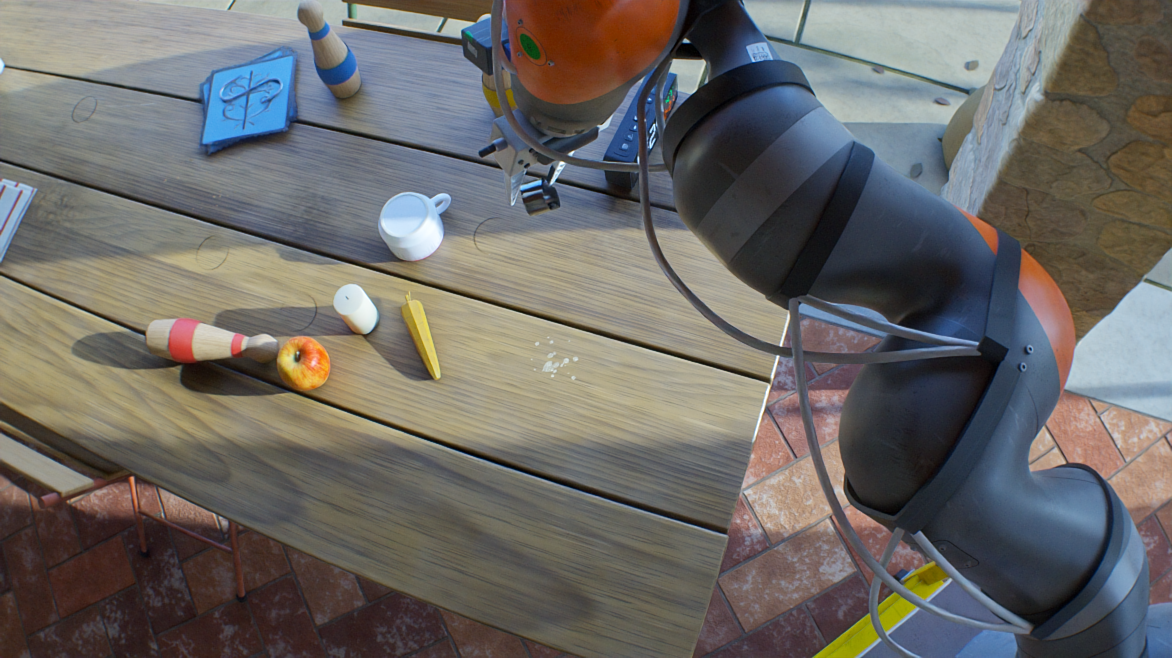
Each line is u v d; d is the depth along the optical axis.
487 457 1.227
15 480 2.050
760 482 1.949
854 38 2.379
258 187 1.415
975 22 2.386
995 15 2.395
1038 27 1.233
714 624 1.838
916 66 2.334
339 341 1.301
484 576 1.162
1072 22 1.028
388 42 1.509
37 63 1.598
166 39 1.572
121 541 1.973
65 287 1.376
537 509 1.192
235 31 1.558
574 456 1.216
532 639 1.127
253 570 1.935
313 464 1.233
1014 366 0.575
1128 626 0.615
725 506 1.177
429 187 1.389
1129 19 0.960
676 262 1.313
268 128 1.445
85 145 1.492
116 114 1.512
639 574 1.151
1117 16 0.963
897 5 2.420
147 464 1.246
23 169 1.490
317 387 1.276
